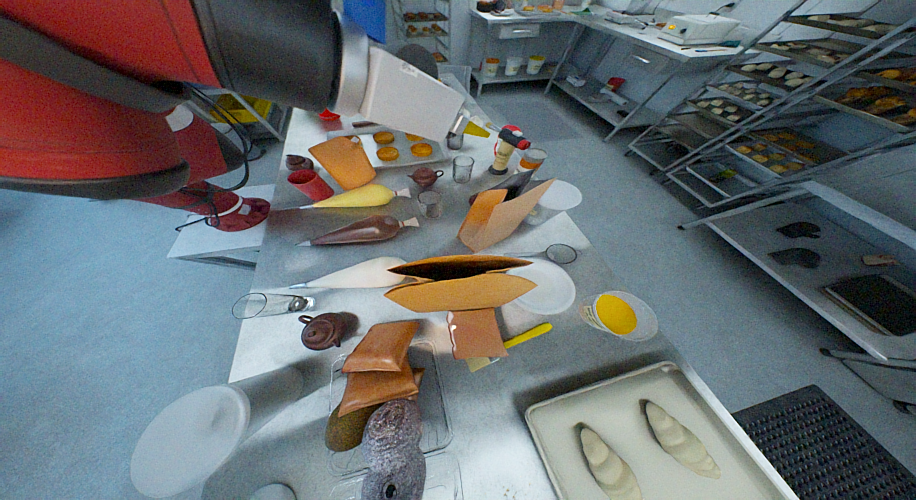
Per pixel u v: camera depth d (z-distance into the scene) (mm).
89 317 1190
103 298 1252
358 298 454
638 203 1742
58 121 93
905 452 910
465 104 975
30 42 74
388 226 500
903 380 959
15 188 109
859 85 1253
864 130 1276
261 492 286
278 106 2322
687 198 1781
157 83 130
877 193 834
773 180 1649
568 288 435
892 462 885
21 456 876
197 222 730
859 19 1056
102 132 104
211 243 681
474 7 2310
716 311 1245
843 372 1076
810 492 834
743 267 1413
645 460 316
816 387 1035
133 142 115
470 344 373
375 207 605
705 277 1369
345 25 114
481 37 2610
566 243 541
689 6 1808
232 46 94
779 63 1395
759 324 1205
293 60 106
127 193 128
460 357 364
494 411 349
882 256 1203
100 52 85
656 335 418
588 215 1662
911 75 912
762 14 1490
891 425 960
